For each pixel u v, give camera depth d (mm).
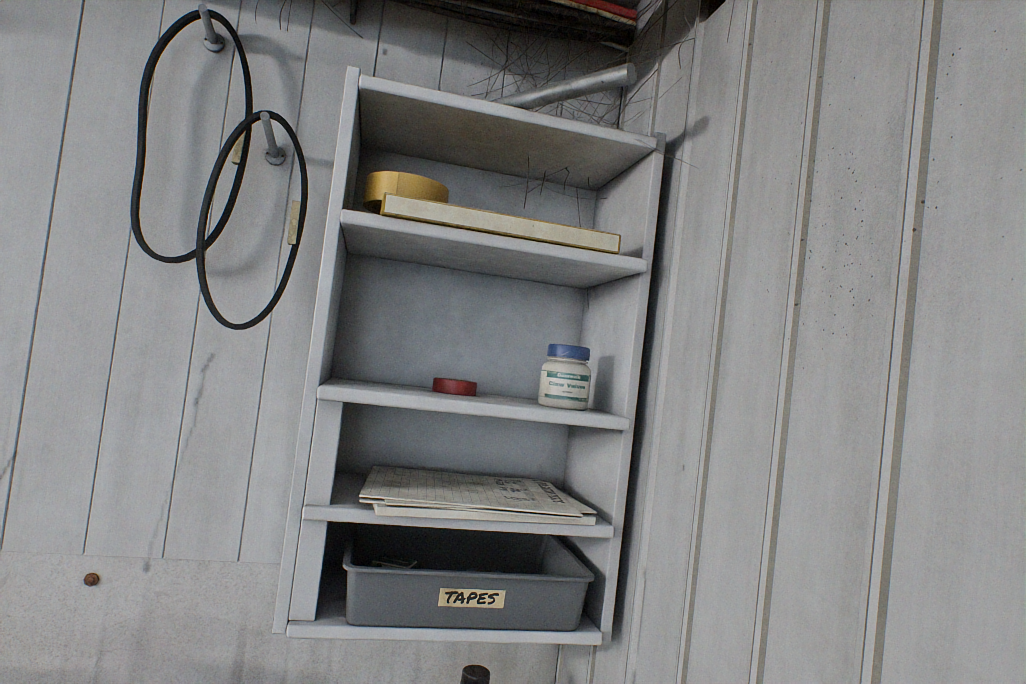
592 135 799
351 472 944
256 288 926
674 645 686
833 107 544
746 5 698
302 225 858
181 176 906
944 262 417
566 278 935
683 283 771
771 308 593
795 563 519
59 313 869
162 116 901
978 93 408
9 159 858
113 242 885
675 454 737
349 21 952
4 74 858
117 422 882
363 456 948
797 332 552
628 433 813
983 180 397
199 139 912
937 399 409
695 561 662
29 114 864
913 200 443
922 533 408
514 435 1000
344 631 720
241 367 920
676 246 795
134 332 889
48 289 866
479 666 861
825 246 532
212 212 915
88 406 875
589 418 777
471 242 749
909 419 428
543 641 772
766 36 660
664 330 794
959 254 407
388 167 963
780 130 615
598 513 856
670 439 754
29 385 859
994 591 359
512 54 1018
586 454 929
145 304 893
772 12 655
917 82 452
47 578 862
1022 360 360
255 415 923
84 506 872
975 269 395
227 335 916
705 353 700
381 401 721
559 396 816
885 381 446
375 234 766
